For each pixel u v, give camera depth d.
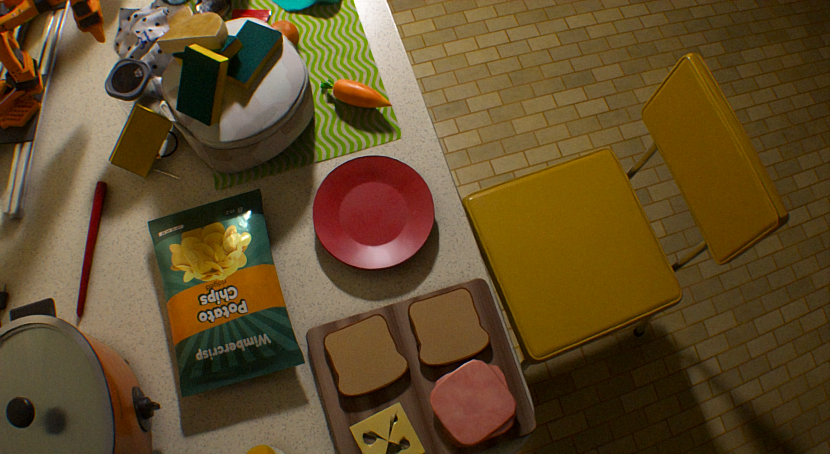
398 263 1.081
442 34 2.179
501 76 2.129
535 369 1.806
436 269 1.109
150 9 1.244
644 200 1.997
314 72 1.232
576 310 1.403
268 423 1.010
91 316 1.055
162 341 1.047
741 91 2.162
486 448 0.994
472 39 2.176
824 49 2.263
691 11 2.275
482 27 2.196
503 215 1.473
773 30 2.274
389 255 1.091
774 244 1.964
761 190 1.105
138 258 1.094
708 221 1.264
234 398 1.021
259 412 1.016
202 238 1.051
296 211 1.135
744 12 2.295
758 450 1.736
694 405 1.781
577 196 1.496
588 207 1.487
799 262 1.946
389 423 0.998
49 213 1.116
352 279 1.098
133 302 1.067
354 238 1.107
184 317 1.003
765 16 2.296
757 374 1.816
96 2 1.034
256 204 1.094
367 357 1.023
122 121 1.185
